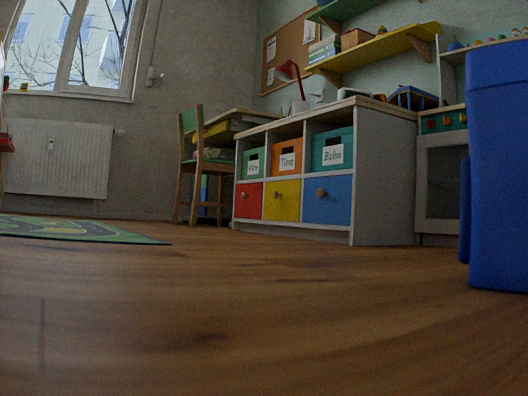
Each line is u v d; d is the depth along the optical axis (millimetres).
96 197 2863
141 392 185
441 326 331
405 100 1741
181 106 3307
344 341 301
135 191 3126
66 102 2855
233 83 3528
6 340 207
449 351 257
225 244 1242
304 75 2877
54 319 287
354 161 1444
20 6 2630
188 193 3332
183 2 3302
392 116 1532
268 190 1977
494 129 491
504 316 335
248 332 321
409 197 1568
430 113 1490
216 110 3452
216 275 618
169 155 3259
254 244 1307
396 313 394
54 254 675
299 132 2016
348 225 1456
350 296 490
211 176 2916
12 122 2532
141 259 741
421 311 398
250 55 3609
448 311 389
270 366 244
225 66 3493
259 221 2039
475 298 446
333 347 286
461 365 223
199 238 1445
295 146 1841
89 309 340
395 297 481
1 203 2585
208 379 215
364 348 281
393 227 1523
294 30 3037
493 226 492
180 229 2028
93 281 476
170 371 222
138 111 3138
